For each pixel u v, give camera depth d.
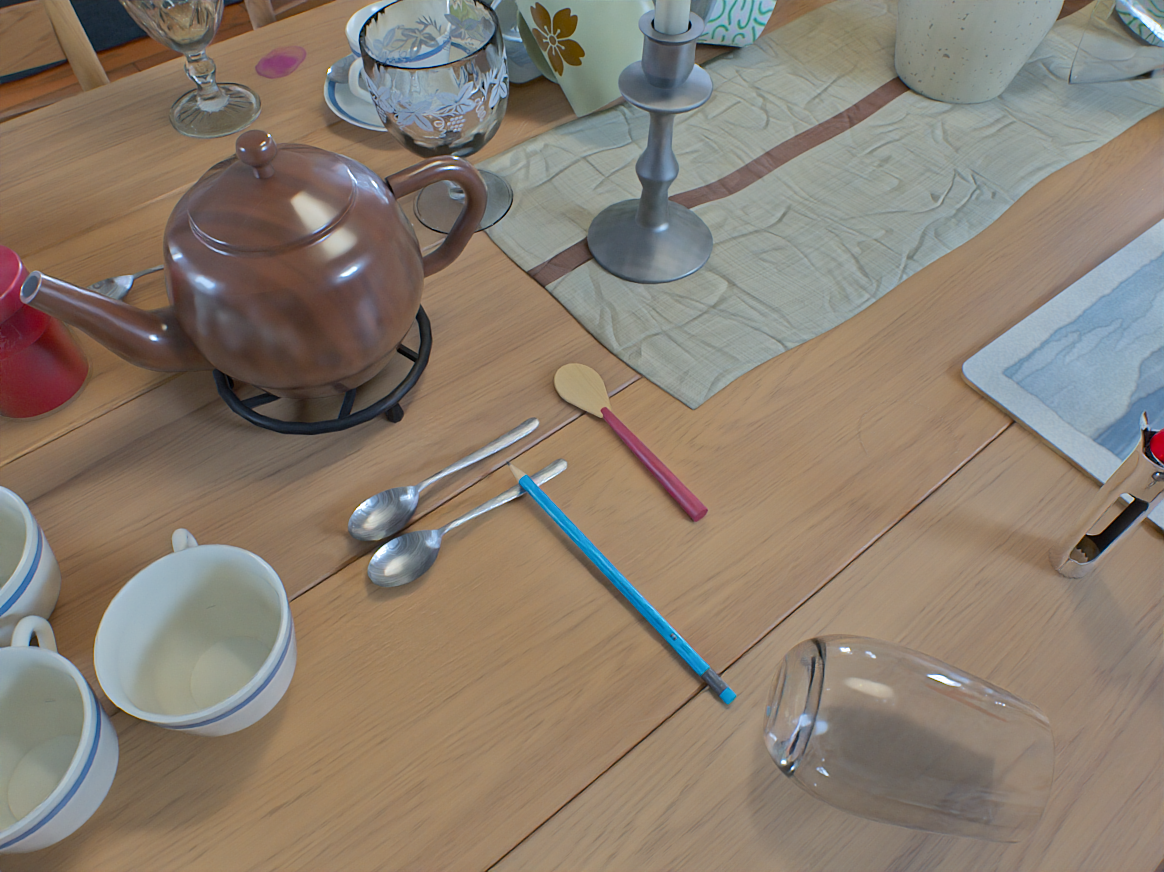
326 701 0.443
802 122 0.744
